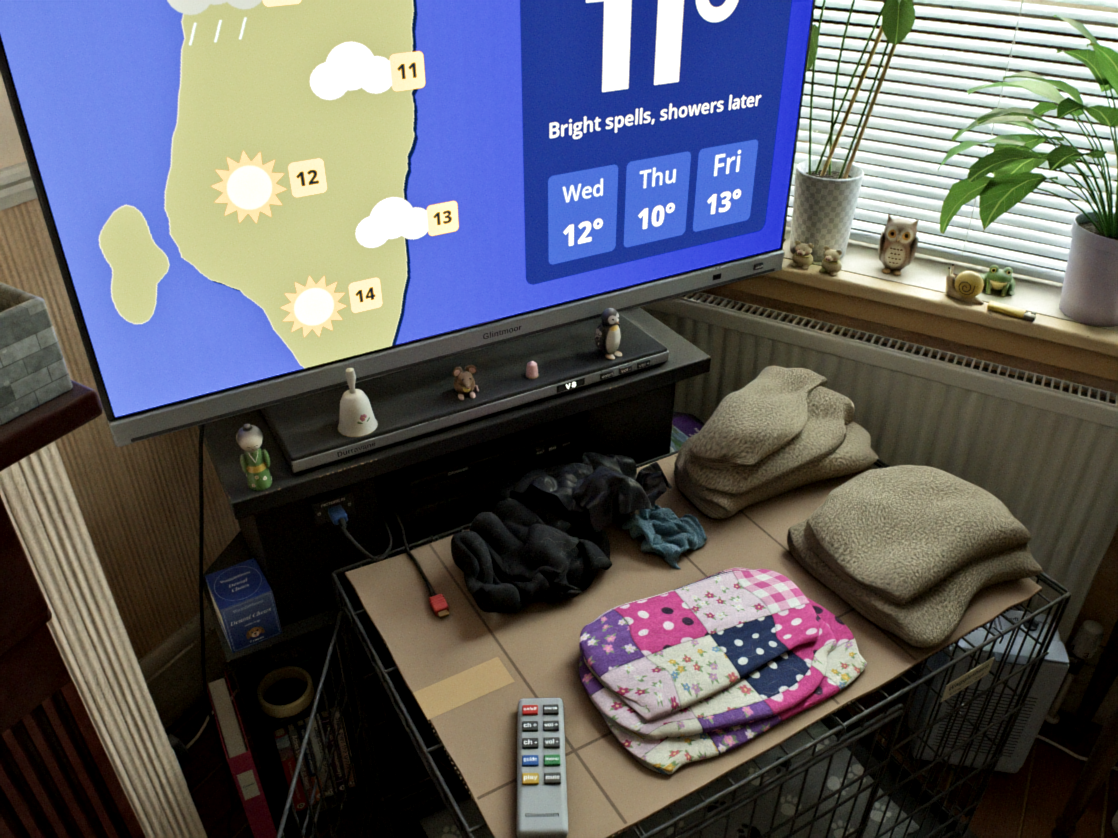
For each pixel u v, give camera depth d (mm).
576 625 1230
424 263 1249
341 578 1402
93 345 1075
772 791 1702
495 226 1277
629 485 1327
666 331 1579
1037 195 1586
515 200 1273
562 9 1169
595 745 1067
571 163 1290
